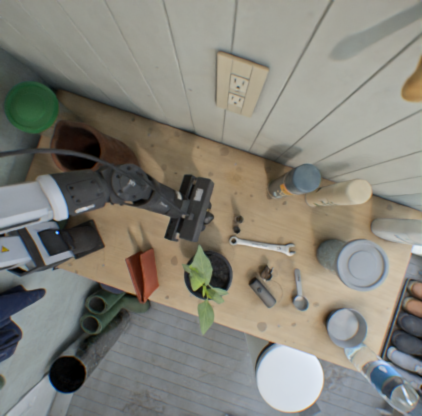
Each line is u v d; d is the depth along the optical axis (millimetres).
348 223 523
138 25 238
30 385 889
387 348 1402
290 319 519
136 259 475
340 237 522
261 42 206
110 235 522
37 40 343
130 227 523
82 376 1024
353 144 332
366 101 235
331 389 1401
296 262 521
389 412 1350
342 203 390
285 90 262
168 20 219
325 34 177
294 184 356
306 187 354
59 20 275
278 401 808
